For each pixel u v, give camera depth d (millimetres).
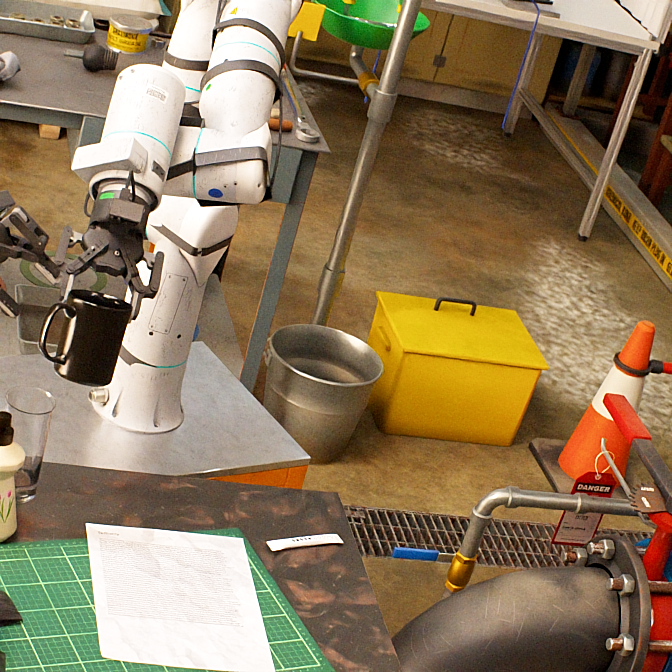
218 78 2261
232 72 2260
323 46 6174
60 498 2129
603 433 3954
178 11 5974
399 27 3583
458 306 4149
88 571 2003
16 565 1971
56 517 2089
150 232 2528
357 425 3994
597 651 2411
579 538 2674
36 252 1926
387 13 3994
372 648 2025
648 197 5981
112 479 2203
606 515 3926
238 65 2266
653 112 6645
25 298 3649
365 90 3767
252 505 2242
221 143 2191
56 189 4751
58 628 1888
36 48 3421
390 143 5877
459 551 2590
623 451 3983
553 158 6236
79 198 4737
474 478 3917
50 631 1878
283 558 2149
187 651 1917
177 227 2495
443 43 6275
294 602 2068
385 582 3430
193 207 2492
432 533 3668
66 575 1983
